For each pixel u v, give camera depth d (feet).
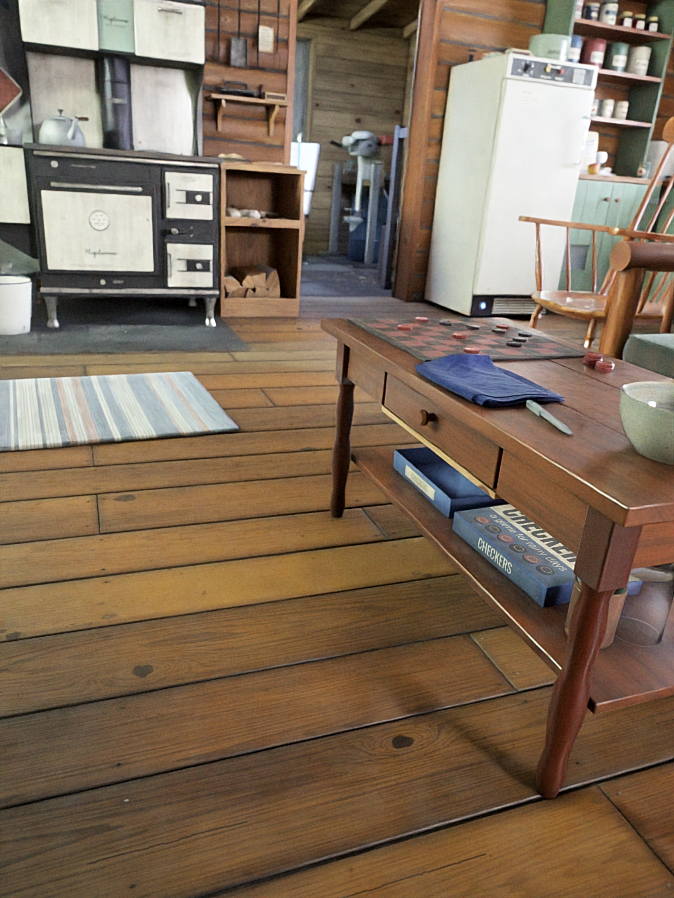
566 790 3.019
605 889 2.584
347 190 22.944
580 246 16.114
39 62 10.933
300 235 12.215
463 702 3.476
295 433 6.965
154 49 10.567
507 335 4.632
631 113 15.043
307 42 21.157
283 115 12.836
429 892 2.526
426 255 14.936
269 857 2.615
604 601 2.562
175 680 3.482
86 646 3.681
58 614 3.926
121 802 2.799
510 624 3.312
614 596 2.990
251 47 12.218
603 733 3.342
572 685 2.712
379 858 2.641
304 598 4.236
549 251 13.402
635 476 2.456
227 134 12.631
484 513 4.071
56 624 3.840
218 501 5.406
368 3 19.764
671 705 3.562
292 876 2.549
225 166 11.317
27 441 6.176
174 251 10.626
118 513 5.107
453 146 13.582
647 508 2.235
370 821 2.792
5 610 3.929
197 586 4.282
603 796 2.986
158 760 3.006
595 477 2.422
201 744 3.106
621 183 14.136
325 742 3.167
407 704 3.434
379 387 4.296
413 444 6.885
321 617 4.068
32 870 2.509
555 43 12.391
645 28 14.113
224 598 4.181
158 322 11.445
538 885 2.581
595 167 13.910
